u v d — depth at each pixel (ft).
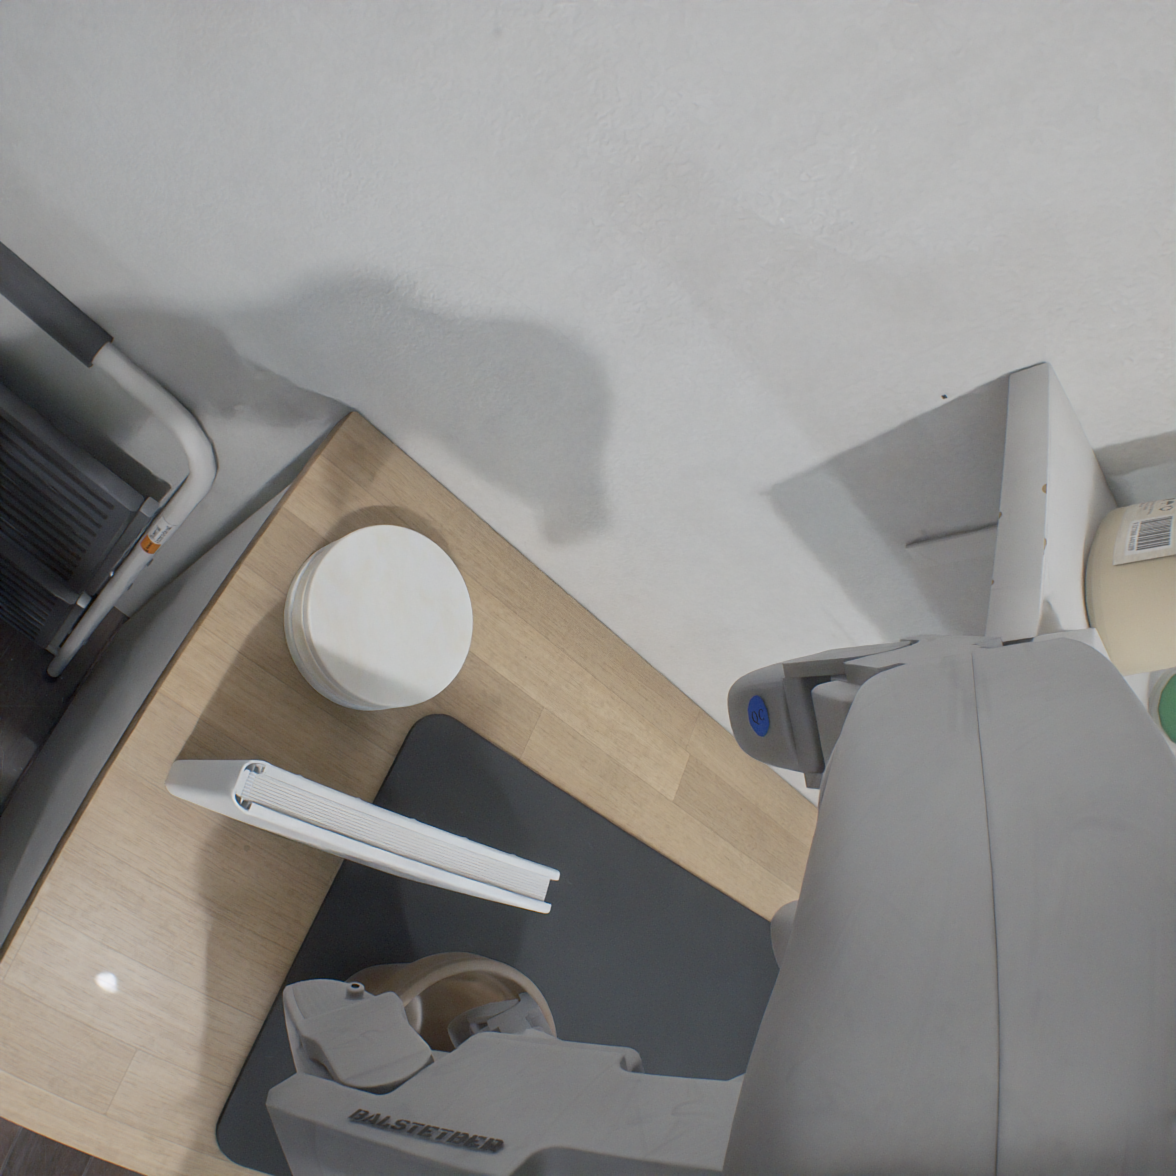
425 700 1.455
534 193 1.023
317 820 0.930
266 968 1.295
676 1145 0.190
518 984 1.237
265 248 1.299
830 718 0.426
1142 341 0.824
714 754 2.108
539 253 1.108
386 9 0.852
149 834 1.214
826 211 0.885
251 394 1.709
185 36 0.962
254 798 0.897
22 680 3.548
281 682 1.409
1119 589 0.791
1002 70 0.658
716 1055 1.933
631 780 1.908
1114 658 0.809
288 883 1.352
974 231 0.822
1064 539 0.813
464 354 1.348
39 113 1.175
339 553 1.388
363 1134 0.219
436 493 1.684
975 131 0.726
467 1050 0.270
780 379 1.131
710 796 2.075
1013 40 0.627
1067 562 0.808
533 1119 0.217
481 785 1.628
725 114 0.832
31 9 0.972
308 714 1.433
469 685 1.664
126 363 1.722
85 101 1.123
